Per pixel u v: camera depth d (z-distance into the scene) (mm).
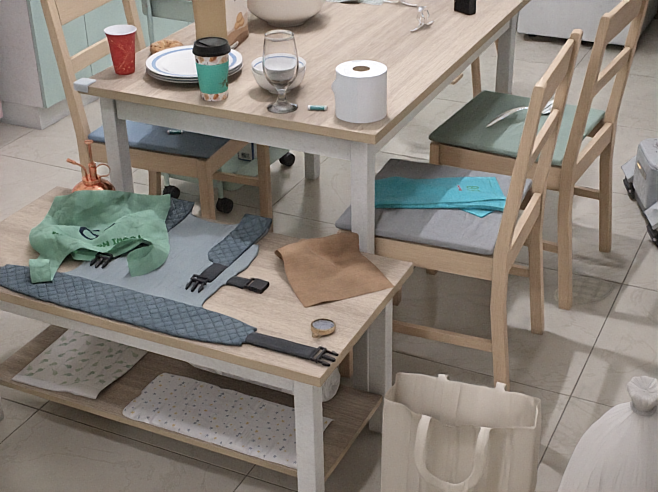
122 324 2208
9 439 2596
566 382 2755
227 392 2529
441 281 3206
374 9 3127
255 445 2359
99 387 2541
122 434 2603
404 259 2555
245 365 2104
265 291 2311
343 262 2411
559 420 2622
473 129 3052
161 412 2468
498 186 2719
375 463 2493
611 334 2943
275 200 3702
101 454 2540
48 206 2689
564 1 4964
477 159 2992
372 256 2436
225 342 2130
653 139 3501
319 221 3559
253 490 2420
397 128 2553
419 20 2958
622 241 3401
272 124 2422
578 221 3525
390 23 3007
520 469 2217
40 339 2757
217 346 2131
